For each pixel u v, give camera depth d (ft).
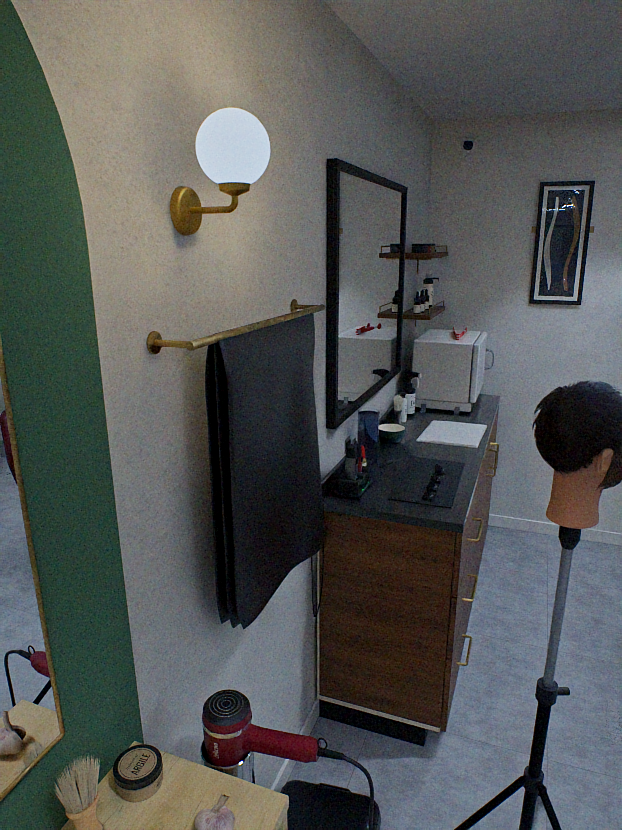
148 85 2.990
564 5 5.105
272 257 4.589
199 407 3.787
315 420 4.914
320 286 5.657
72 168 2.486
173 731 3.863
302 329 4.535
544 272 10.028
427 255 8.586
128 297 3.020
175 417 3.538
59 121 2.391
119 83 2.789
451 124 9.966
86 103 2.605
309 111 4.986
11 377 2.301
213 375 3.547
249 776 3.336
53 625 2.646
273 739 3.168
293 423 4.529
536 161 9.647
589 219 9.538
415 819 5.627
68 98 2.504
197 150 3.112
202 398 3.811
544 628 8.470
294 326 4.390
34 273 2.356
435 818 5.634
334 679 6.588
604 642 8.144
